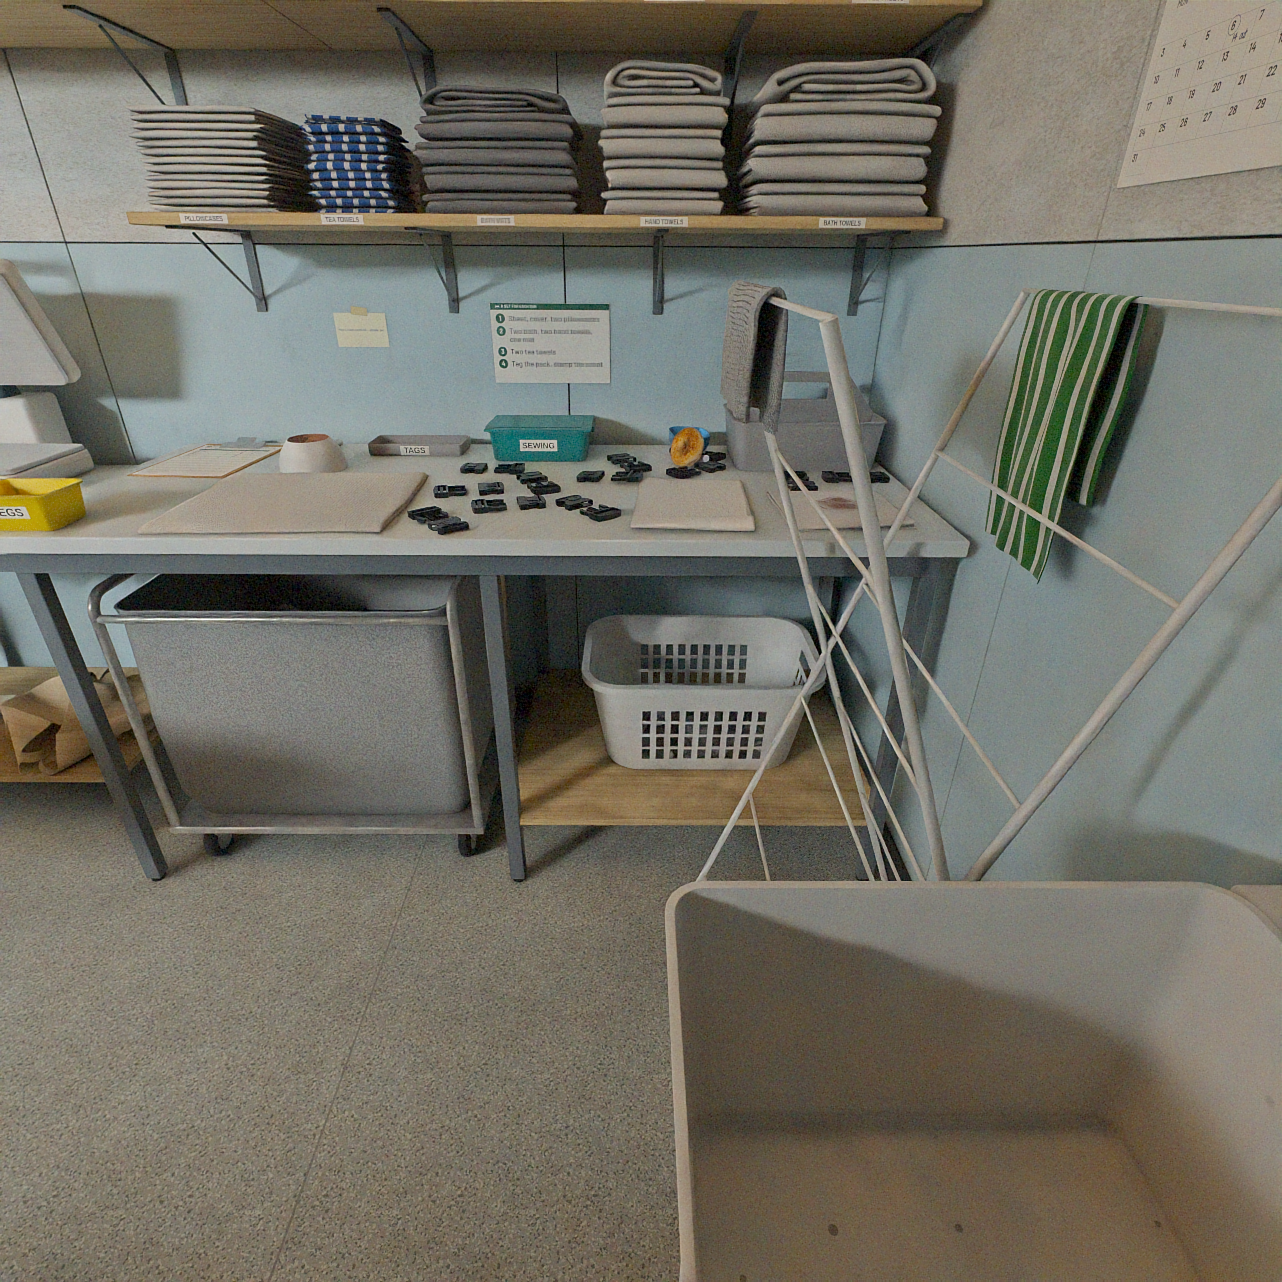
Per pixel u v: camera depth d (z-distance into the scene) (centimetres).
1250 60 73.9
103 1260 109.0
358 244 176.6
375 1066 135.3
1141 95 89.8
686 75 139.4
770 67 159.9
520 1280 107.1
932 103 153.5
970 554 135.5
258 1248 110.4
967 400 113.1
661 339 186.1
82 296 181.1
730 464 178.7
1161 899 62.3
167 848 184.4
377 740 161.5
